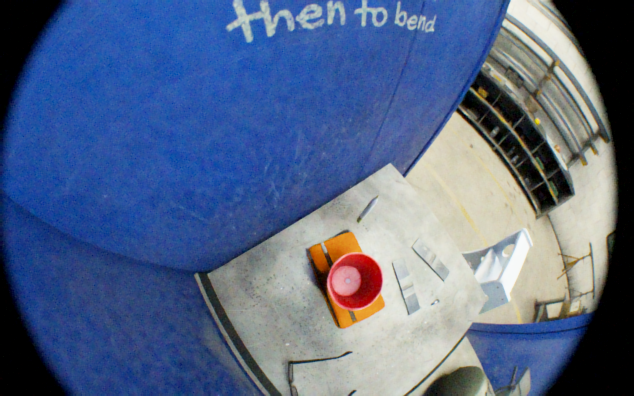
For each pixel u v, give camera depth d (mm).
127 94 75
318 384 288
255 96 149
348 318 347
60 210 68
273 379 293
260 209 331
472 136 1909
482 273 562
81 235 104
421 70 246
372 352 323
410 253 431
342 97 213
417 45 186
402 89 268
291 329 356
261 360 317
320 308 379
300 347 336
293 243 449
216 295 382
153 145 120
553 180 957
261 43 110
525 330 332
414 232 456
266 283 404
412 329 340
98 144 79
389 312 367
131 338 111
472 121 1924
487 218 1363
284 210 400
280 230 496
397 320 356
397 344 326
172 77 91
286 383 289
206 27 77
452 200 1461
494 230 1298
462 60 283
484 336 640
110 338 81
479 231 1307
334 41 138
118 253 170
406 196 505
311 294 394
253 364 296
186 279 335
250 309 375
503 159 1762
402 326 347
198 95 116
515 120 1444
